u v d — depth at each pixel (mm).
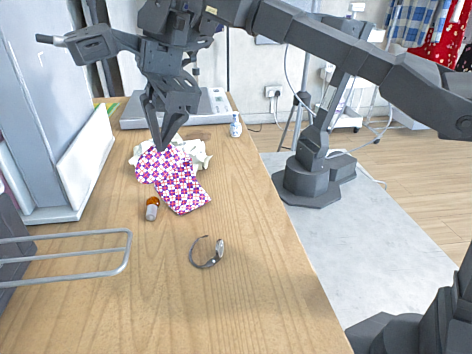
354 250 664
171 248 409
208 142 694
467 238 1436
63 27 502
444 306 348
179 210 467
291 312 326
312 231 717
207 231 437
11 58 349
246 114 2644
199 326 314
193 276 369
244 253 400
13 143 406
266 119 2686
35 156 420
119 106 921
